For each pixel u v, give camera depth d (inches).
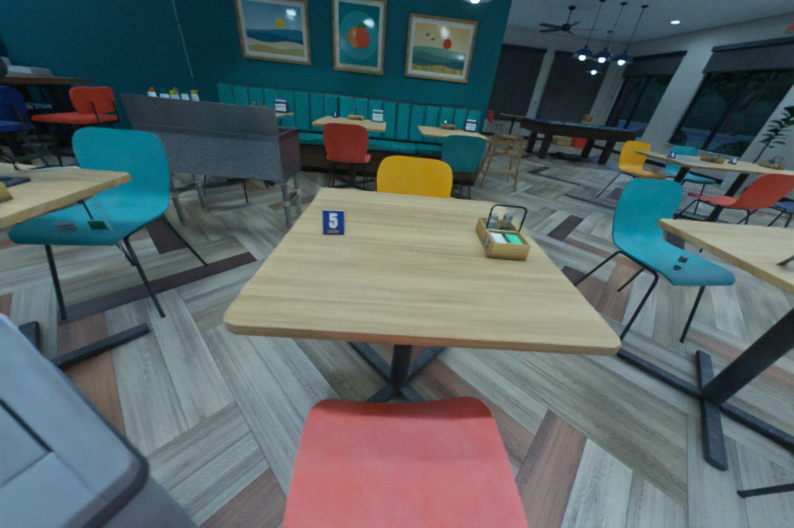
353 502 19.58
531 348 19.67
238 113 68.11
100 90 91.86
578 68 341.86
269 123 69.52
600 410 46.17
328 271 24.30
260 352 49.55
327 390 44.65
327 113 146.67
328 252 26.99
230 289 63.06
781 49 198.08
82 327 50.51
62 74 139.50
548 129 235.97
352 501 19.62
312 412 23.93
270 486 33.55
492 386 48.11
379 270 25.18
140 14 128.22
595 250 98.93
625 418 45.38
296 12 128.96
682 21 237.73
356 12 129.52
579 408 46.12
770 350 41.10
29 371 13.03
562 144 356.37
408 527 18.93
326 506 19.12
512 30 321.80
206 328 52.98
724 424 46.13
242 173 75.14
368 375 47.66
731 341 64.06
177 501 31.61
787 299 82.51
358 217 34.79
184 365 46.01
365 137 97.09
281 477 34.40
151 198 57.23
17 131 75.32
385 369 47.43
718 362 58.02
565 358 55.03
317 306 20.41
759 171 108.91
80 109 87.55
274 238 84.66
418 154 144.96
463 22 132.00
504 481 21.08
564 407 46.02
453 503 20.12
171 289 61.23
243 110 67.06
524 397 46.89
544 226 113.91
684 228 42.88
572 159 264.12
